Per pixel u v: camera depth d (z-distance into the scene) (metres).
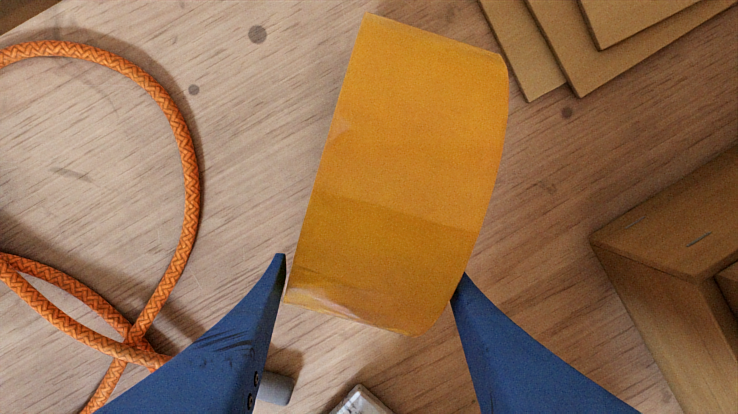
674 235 0.222
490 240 0.269
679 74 0.265
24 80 0.245
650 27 0.252
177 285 0.261
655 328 0.253
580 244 0.272
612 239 0.250
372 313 0.173
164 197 0.256
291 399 0.272
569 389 0.115
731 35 0.264
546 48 0.255
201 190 0.257
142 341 0.258
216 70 0.250
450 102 0.153
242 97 0.253
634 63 0.254
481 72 0.163
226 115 0.253
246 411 0.123
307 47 0.252
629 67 0.254
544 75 0.256
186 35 0.248
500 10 0.251
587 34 0.251
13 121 0.247
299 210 0.261
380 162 0.147
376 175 0.147
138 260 0.259
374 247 0.153
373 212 0.149
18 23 0.479
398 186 0.148
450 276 0.156
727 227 0.204
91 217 0.255
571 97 0.263
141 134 0.252
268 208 0.260
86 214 0.254
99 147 0.251
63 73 0.246
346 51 0.253
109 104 0.249
